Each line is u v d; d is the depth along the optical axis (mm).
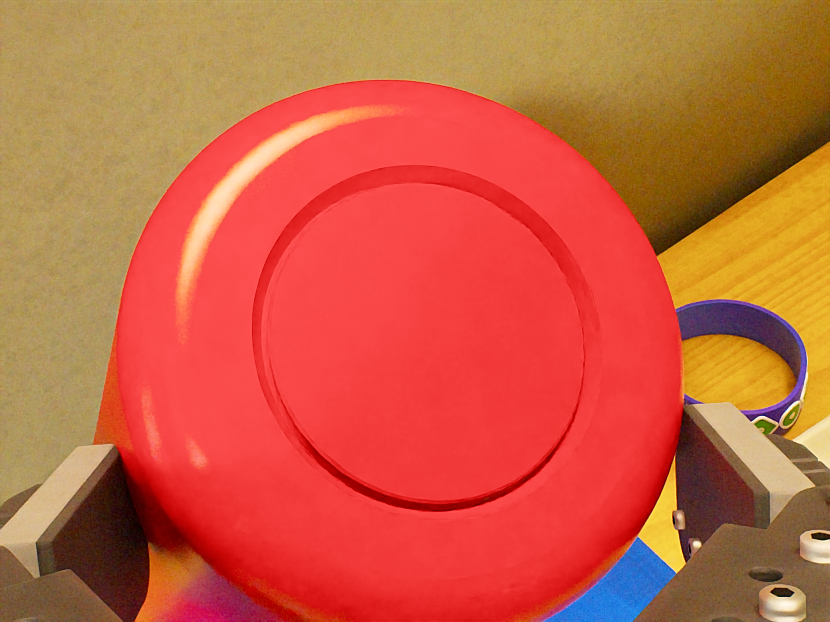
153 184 363
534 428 142
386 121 147
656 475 146
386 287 141
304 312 137
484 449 139
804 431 460
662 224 544
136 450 133
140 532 158
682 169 529
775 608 82
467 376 141
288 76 371
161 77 344
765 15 503
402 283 142
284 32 361
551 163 152
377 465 135
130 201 362
